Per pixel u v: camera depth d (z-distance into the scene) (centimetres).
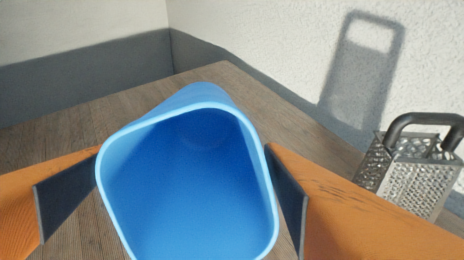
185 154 18.4
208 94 10.7
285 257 46.0
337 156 63.8
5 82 162.5
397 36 56.7
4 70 159.3
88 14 165.6
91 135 79.0
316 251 5.2
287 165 8.0
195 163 17.9
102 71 186.6
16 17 149.8
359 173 44.3
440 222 48.9
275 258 46.0
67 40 167.1
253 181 12.5
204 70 107.3
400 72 58.2
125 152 11.5
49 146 76.6
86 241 51.7
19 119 176.3
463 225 48.2
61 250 50.7
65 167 8.1
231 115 18.2
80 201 8.7
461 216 56.0
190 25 156.2
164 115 8.5
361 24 63.0
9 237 6.0
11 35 152.7
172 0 171.2
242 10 104.9
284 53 90.0
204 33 142.2
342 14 66.6
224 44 125.9
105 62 184.6
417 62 54.8
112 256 48.9
